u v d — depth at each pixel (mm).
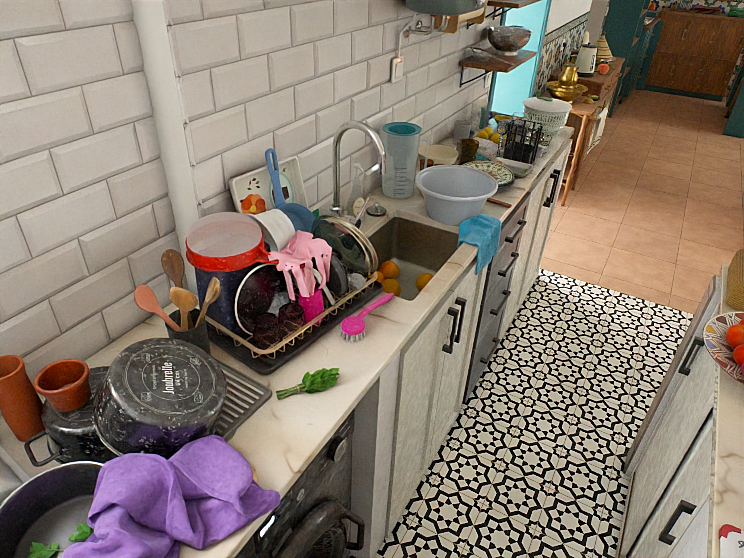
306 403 1150
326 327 1360
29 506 885
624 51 5757
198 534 865
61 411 978
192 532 859
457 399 2252
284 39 1358
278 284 1332
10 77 920
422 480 2081
